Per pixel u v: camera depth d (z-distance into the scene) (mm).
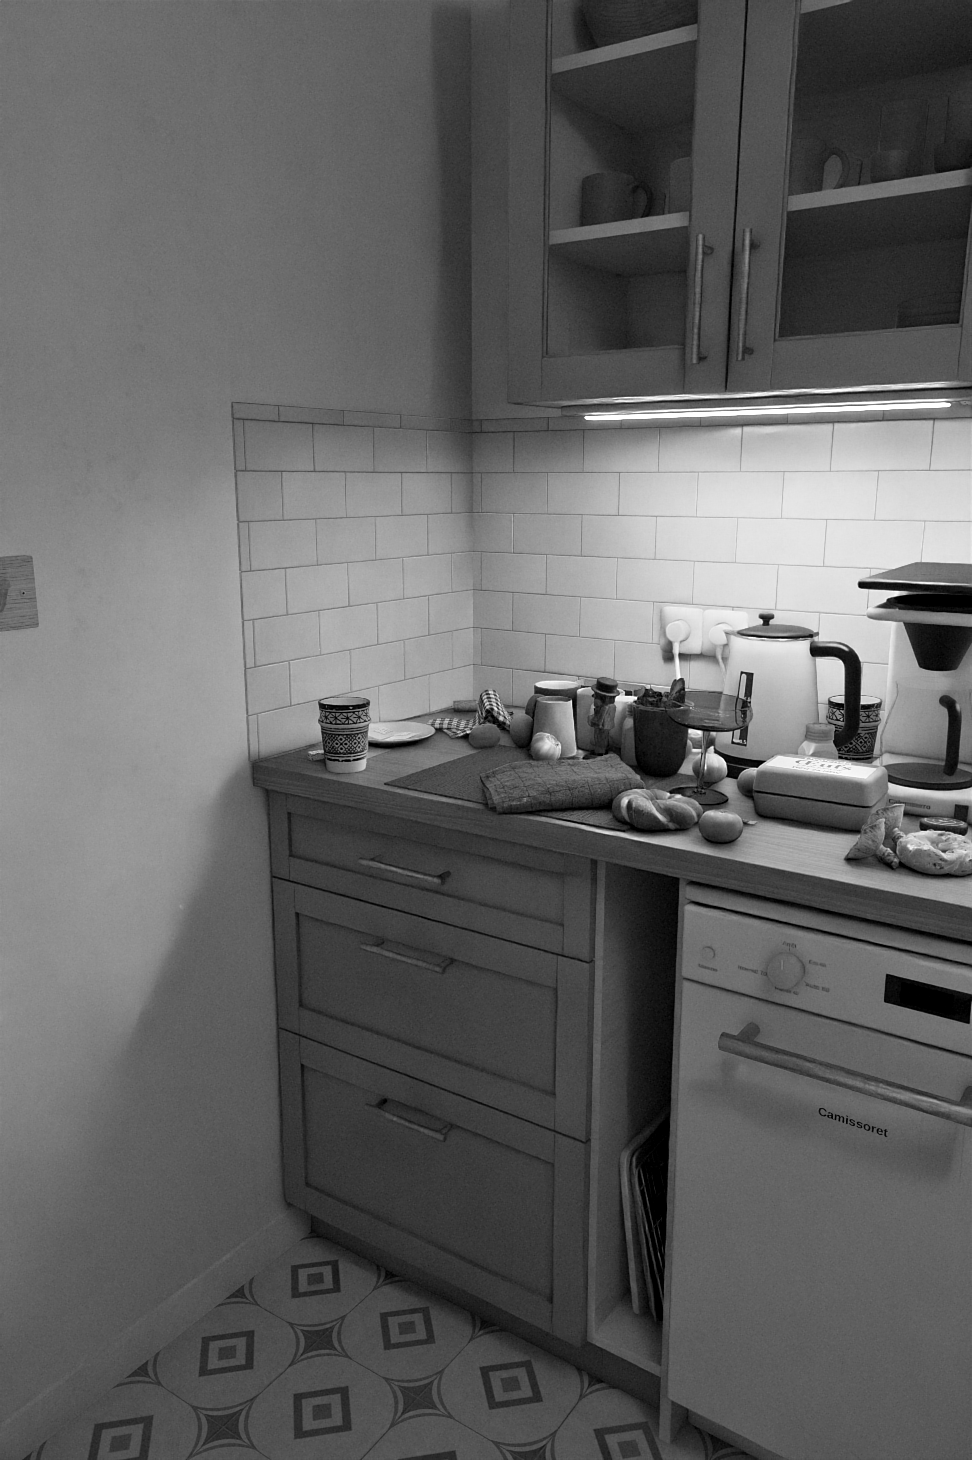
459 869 1631
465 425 2141
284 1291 1913
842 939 1294
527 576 2151
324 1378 1732
